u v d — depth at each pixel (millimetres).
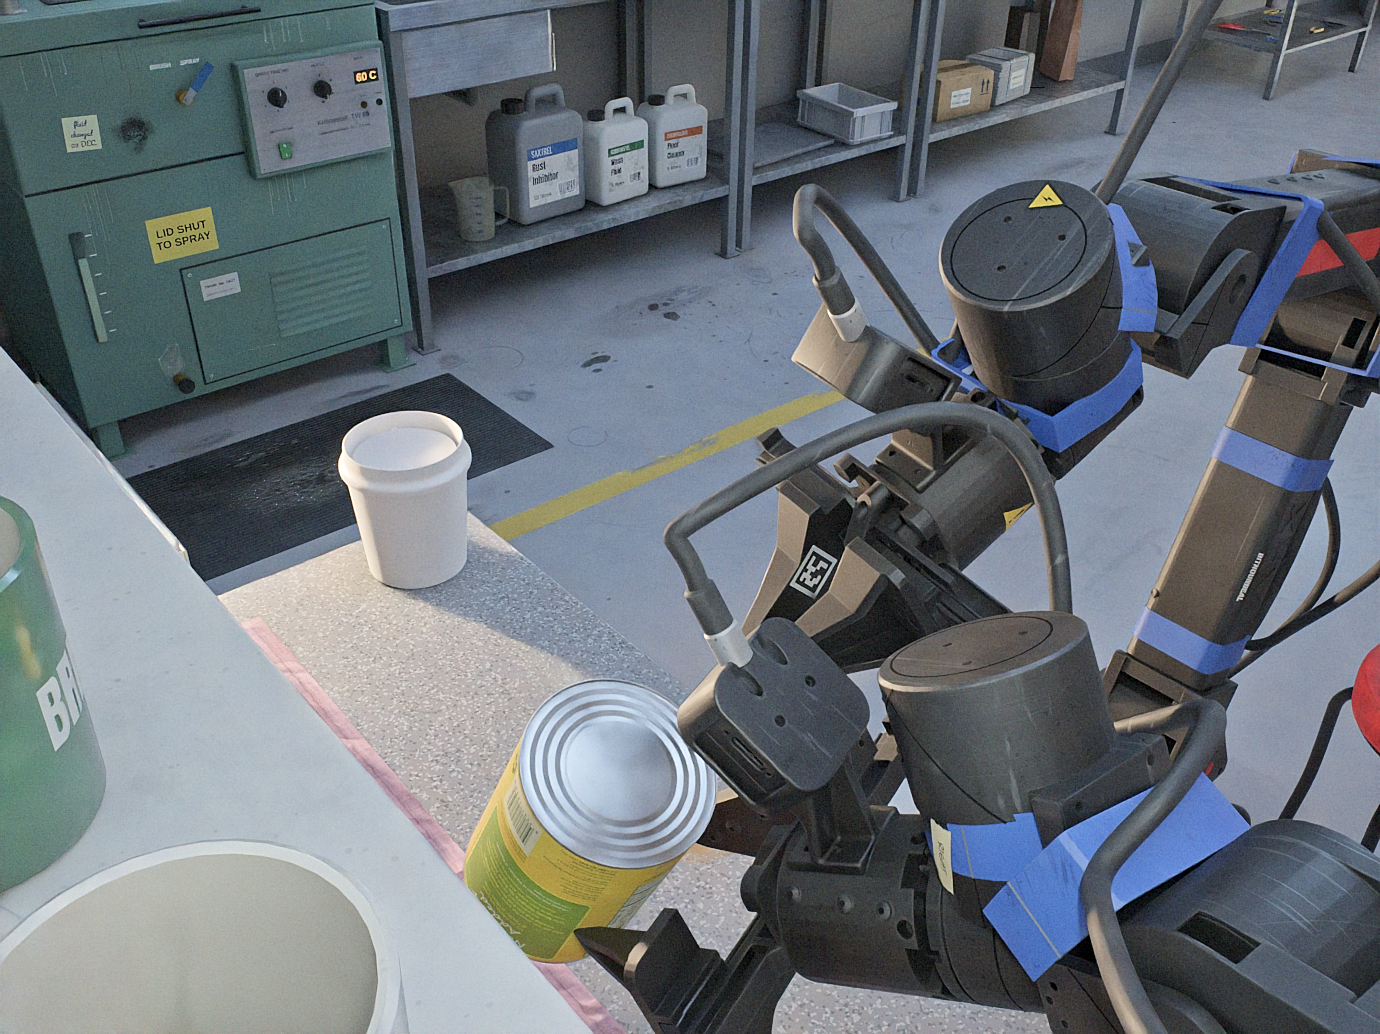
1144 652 786
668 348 3576
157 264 2885
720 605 388
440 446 1126
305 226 3078
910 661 378
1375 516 2920
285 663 1055
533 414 3250
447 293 3861
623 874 451
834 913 405
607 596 2622
